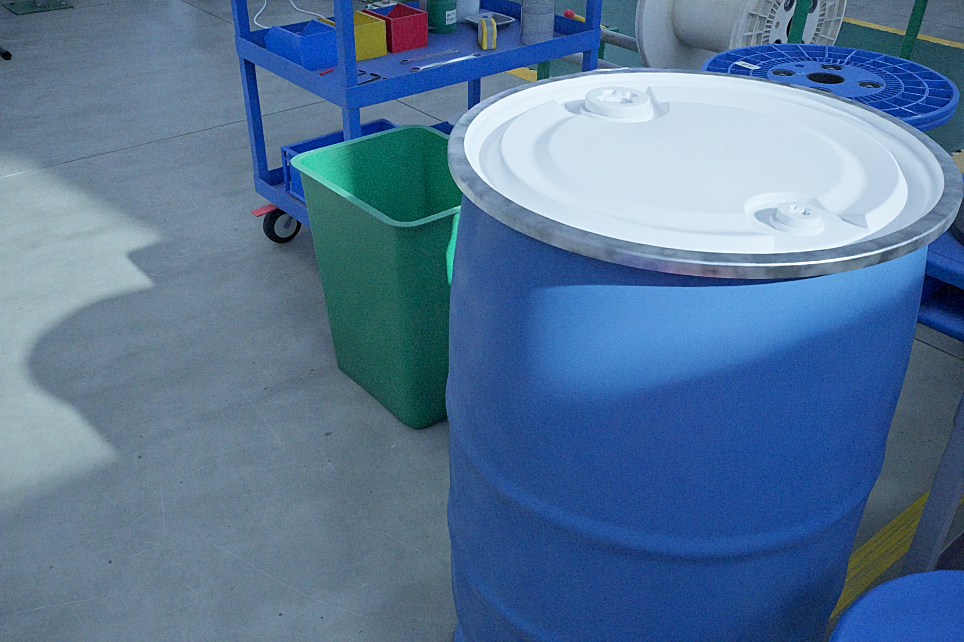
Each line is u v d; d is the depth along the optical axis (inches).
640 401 29.73
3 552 56.45
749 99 38.96
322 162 65.62
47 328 77.30
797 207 29.75
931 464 63.94
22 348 74.80
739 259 26.58
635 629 35.11
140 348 74.94
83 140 112.18
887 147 35.85
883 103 56.16
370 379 68.47
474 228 32.80
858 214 29.65
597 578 34.27
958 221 80.13
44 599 53.45
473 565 39.71
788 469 31.06
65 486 61.33
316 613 52.69
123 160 107.20
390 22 80.29
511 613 38.13
